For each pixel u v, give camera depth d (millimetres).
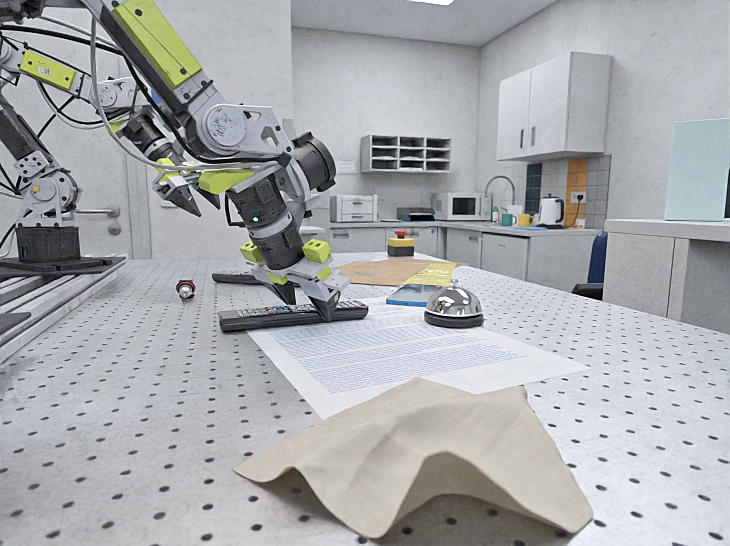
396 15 3811
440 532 243
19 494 274
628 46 2923
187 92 486
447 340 580
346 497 262
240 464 304
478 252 3654
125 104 874
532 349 545
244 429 353
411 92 4441
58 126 1934
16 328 531
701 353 534
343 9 3695
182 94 483
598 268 2275
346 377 457
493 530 245
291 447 325
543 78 3211
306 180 567
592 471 299
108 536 240
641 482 288
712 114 2440
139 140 899
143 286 941
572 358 518
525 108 3414
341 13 3774
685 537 240
